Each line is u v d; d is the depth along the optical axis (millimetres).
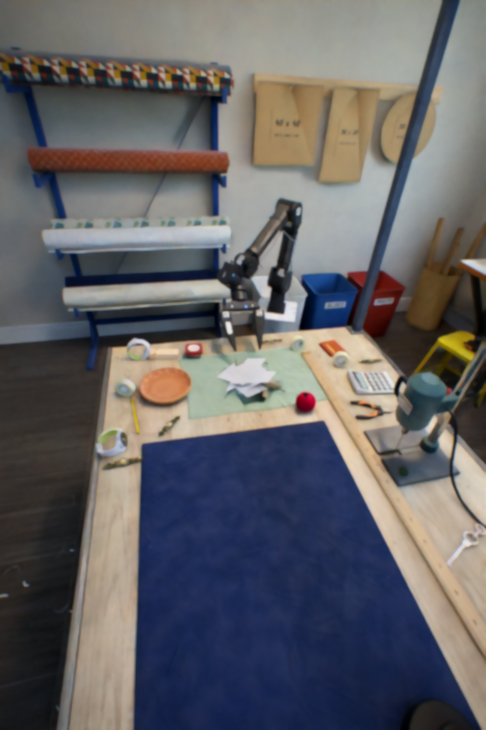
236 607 629
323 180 2422
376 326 2934
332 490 825
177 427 964
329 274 2902
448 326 3230
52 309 2629
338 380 1155
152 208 2350
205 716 518
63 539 1574
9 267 2378
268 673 560
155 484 815
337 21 1963
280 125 2158
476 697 555
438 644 601
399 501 810
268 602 638
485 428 2237
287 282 1411
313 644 592
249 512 772
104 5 1726
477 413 2341
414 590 672
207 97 2044
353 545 726
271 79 2045
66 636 1301
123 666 564
